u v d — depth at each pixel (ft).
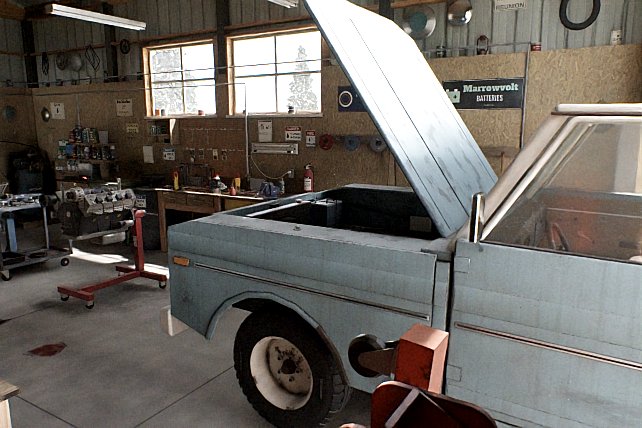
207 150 22.640
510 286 6.128
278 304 8.853
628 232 10.824
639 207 10.644
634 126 13.981
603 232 11.078
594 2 13.961
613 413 5.735
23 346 13.102
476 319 6.422
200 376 11.509
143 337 13.625
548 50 14.815
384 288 7.045
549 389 6.074
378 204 13.145
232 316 15.086
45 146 29.607
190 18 22.646
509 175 6.162
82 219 15.308
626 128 14.088
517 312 6.116
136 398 10.596
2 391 5.392
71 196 14.839
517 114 15.545
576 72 14.522
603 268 5.556
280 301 8.098
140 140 25.052
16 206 18.451
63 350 12.861
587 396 5.856
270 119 20.592
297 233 7.883
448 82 16.508
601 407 5.793
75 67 26.863
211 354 12.605
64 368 11.912
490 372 6.434
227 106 21.703
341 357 7.652
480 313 6.358
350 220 13.673
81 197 15.011
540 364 6.084
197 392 10.823
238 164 21.795
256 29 20.879
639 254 10.780
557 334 5.924
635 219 10.717
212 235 8.708
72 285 18.050
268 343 9.294
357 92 7.715
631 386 5.593
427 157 8.477
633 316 5.474
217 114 22.079
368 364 2.852
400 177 17.947
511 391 6.327
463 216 8.344
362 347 2.873
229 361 12.230
